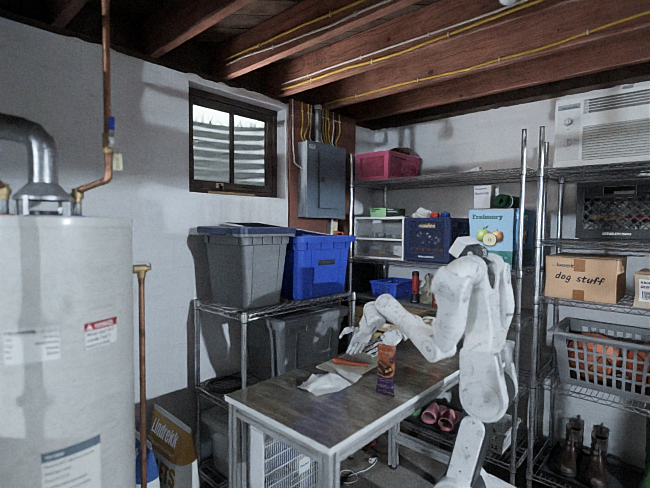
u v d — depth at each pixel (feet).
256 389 5.204
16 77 5.129
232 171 7.935
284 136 8.542
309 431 4.161
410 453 8.383
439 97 8.740
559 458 6.993
